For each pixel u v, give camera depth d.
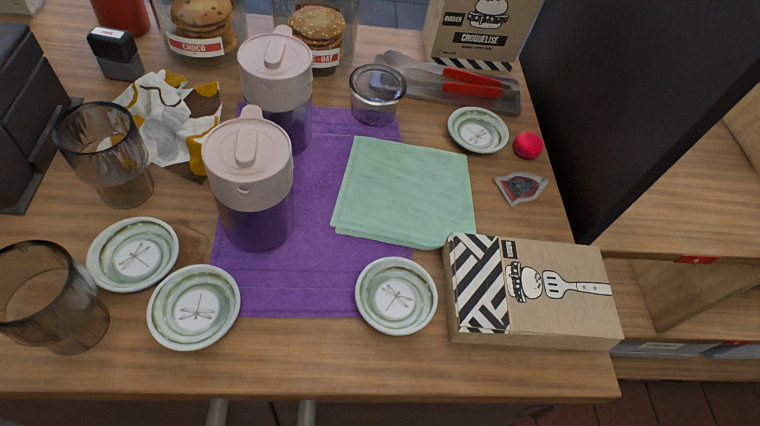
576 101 0.679
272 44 0.533
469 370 0.499
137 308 0.492
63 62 0.691
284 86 0.521
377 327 0.488
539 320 0.497
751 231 0.736
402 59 0.764
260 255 0.545
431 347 0.508
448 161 0.665
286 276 0.533
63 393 0.443
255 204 0.456
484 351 0.513
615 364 1.376
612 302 0.522
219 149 0.445
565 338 0.498
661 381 1.472
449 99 0.748
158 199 0.574
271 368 0.474
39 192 0.558
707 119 0.450
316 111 0.695
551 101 0.757
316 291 0.527
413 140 0.689
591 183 0.628
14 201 0.533
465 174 0.659
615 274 1.121
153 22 0.771
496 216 0.625
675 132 0.480
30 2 0.733
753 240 0.725
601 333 0.498
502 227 0.616
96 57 0.706
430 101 0.740
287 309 0.511
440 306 0.538
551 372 0.509
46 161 0.574
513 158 0.693
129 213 0.557
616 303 1.075
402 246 0.577
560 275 0.534
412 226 0.591
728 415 1.431
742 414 1.439
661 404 1.425
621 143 0.568
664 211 0.737
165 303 0.488
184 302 0.493
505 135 0.689
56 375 0.445
